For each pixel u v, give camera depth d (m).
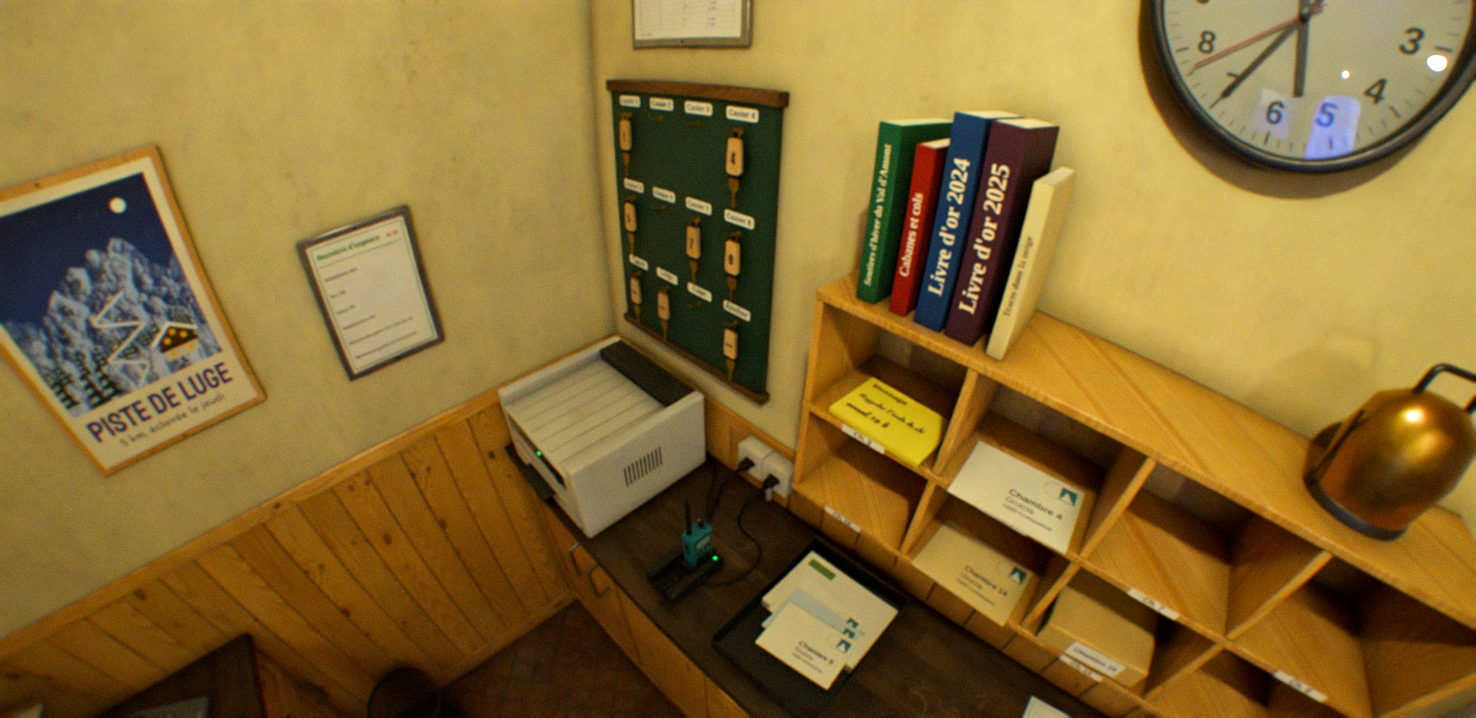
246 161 0.606
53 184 0.372
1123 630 0.505
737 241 0.920
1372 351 0.306
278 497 0.841
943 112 0.581
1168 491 0.528
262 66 0.562
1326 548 0.268
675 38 0.825
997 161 0.414
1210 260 0.417
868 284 0.576
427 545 1.214
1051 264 0.561
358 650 1.119
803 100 0.719
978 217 0.450
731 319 1.023
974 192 0.448
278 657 0.914
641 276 1.201
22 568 0.427
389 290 0.908
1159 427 0.402
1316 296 0.339
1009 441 0.638
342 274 0.817
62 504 0.476
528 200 1.088
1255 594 0.346
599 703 1.479
